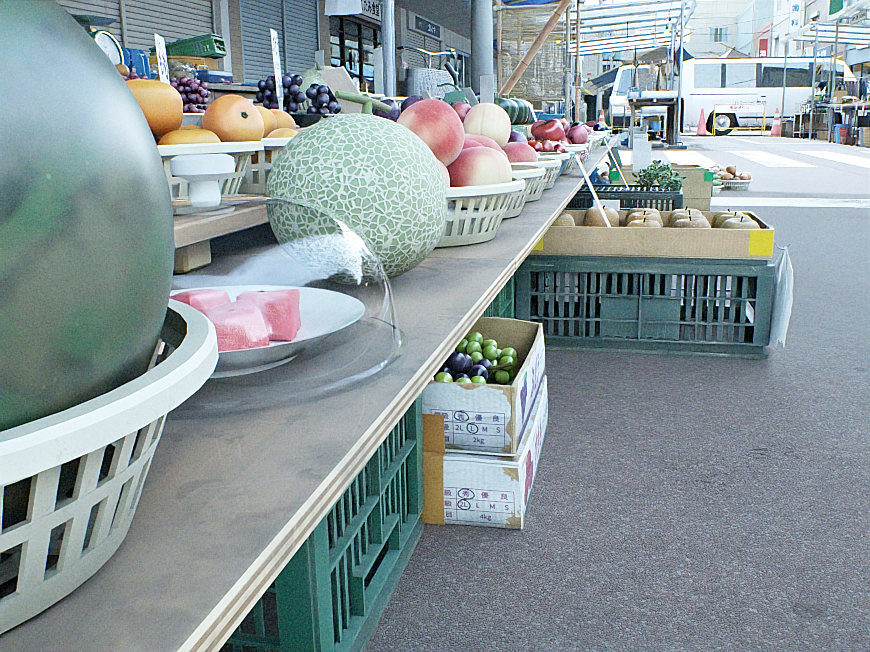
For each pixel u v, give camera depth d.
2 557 0.238
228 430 0.337
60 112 0.184
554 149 1.659
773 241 1.653
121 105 0.208
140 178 0.206
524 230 0.926
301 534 0.266
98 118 0.195
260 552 0.241
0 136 0.169
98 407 0.186
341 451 0.314
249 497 0.276
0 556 0.239
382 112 1.530
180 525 0.257
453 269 0.692
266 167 0.890
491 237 0.846
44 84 0.182
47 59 0.186
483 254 0.766
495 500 1.006
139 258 0.204
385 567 0.867
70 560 0.210
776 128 20.658
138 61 3.344
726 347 1.715
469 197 0.782
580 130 2.008
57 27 0.196
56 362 0.182
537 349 1.162
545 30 6.179
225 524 0.258
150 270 0.209
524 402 1.044
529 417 1.131
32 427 0.174
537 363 1.162
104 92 0.202
